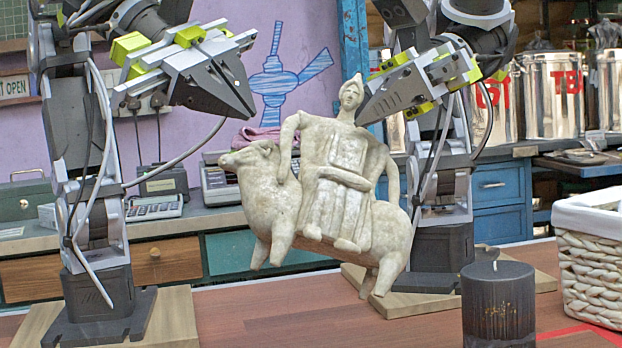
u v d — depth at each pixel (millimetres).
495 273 719
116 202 853
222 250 1653
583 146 2363
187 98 623
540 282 948
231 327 906
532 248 1188
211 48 652
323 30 2120
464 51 619
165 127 2032
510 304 694
